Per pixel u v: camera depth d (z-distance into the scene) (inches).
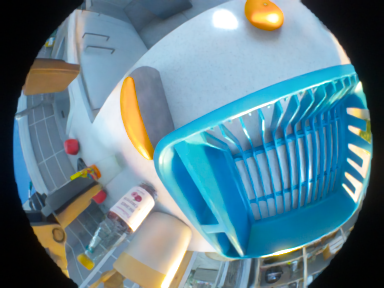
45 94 14.27
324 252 22.62
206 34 5.52
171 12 26.96
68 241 12.42
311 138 5.67
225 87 6.63
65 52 9.93
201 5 24.74
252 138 7.23
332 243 19.48
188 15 28.21
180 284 15.63
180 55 6.58
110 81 17.52
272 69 5.22
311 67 3.98
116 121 10.44
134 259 7.24
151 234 10.29
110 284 5.26
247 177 8.32
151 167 11.00
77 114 13.21
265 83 5.73
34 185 10.82
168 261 8.33
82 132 14.11
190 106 7.76
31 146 11.16
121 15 25.02
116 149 11.95
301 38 3.33
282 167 7.14
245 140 7.43
